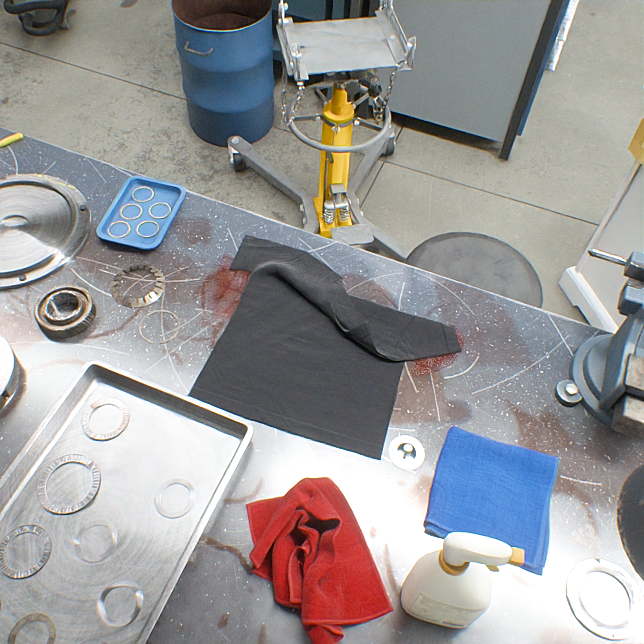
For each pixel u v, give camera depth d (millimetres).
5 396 1090
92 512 983
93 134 2774
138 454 1036
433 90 2616
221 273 1253
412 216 2549
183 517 981
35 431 1016
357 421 1077
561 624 913
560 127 2871
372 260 1281
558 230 2523
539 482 1021
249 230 1319
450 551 715
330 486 997
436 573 777
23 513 980
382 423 1076
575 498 1016
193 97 2613
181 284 1236
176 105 2897
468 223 2534
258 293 1223
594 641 902
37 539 959
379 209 2567
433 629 905
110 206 1316
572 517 999
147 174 2646
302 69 1820
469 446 1045
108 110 2866
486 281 1527
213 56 2405
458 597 794
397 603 923
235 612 912
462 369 1144
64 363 1132
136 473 1019
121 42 3154
